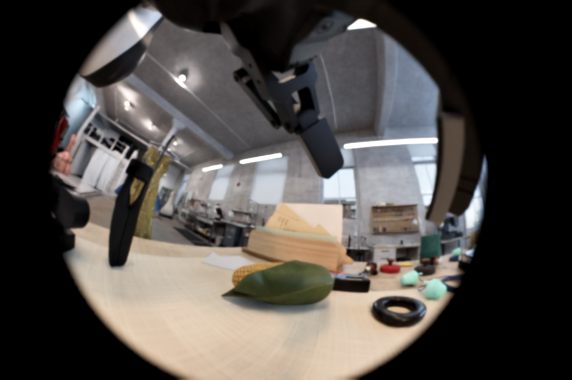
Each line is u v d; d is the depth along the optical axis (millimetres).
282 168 4211
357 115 2746
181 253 201
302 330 64
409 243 1473
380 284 138
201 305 80
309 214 485
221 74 2395
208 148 5964
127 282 53
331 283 112
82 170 2645
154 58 1640
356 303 98
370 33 877
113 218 68
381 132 2608
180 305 67
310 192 3296
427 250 158
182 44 1515
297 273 119
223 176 5866
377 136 2789
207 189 6104
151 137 5504
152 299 55
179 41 1423
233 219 4307
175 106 3418
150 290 64
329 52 1563
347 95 2332
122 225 77
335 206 450
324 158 73
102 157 3283
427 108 1437
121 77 57
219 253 291
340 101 2552
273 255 323
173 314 52
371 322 53
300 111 65
